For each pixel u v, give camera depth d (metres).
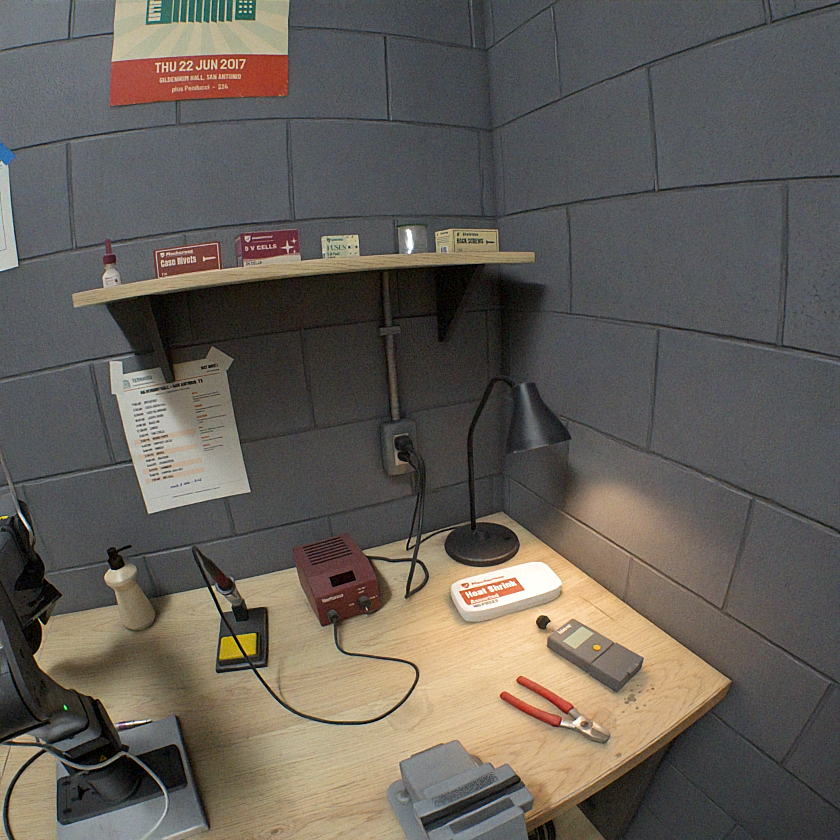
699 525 0.635
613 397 0.769
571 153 0.723
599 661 0.646
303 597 0.881
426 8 0.766
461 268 0.844
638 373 0.707
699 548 0.639
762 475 0.526
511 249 0.951
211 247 0.634
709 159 0.496
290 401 0.893
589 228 0.734
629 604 0.800
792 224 0.422
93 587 0.795
